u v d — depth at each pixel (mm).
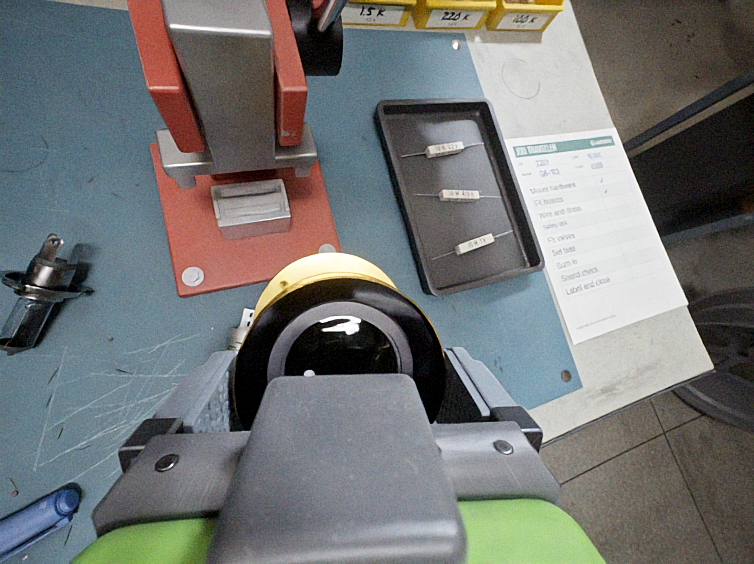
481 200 380
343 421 54
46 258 226
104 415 245
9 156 263
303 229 305
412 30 413
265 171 294
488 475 69
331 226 313
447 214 363
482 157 394
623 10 2132
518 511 61
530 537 57
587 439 1417
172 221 274
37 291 219
